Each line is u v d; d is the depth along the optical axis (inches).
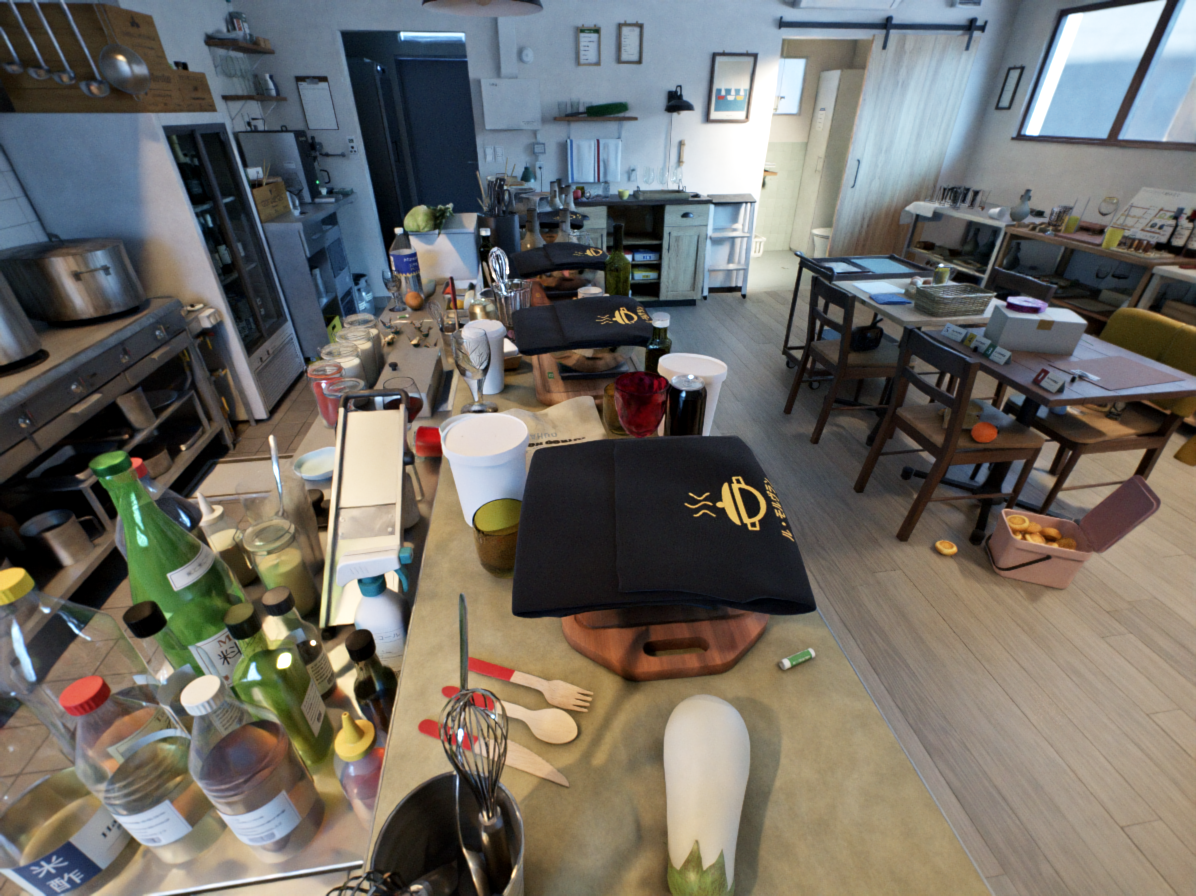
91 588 80.10
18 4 81.28
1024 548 77.93
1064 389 70.90
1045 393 70.99
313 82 156.66
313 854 24.47
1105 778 57.29
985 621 74.81
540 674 23.34
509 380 48.58
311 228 134.56
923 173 192.94
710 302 197.82
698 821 16.58
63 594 70.06
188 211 98.34
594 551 21.88
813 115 238.71
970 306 96.40
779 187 254.18
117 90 88.19
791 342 164.02
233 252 114.93
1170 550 86.77
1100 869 50.43
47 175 92.67
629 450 27.94
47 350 75.58
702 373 36.27
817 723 21.47
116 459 23.35
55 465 77.72
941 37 171.33
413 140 240.00
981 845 52.08
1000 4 170.49
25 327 70.11
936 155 190.27
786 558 21.69
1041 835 52.79
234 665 29.00
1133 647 71.18
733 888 15.86
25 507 81.36
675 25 161.74
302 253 130.80
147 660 69.64
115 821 23.25
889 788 19.42
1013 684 66.64
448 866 16.34
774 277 226.95
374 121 210.12
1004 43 176.43
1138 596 78.61
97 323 85.00
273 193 132.84
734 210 192.52
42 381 68.26
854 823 18.47
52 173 92.62
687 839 16.38
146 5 110.87
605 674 23.34
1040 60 166.36
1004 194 181.74
